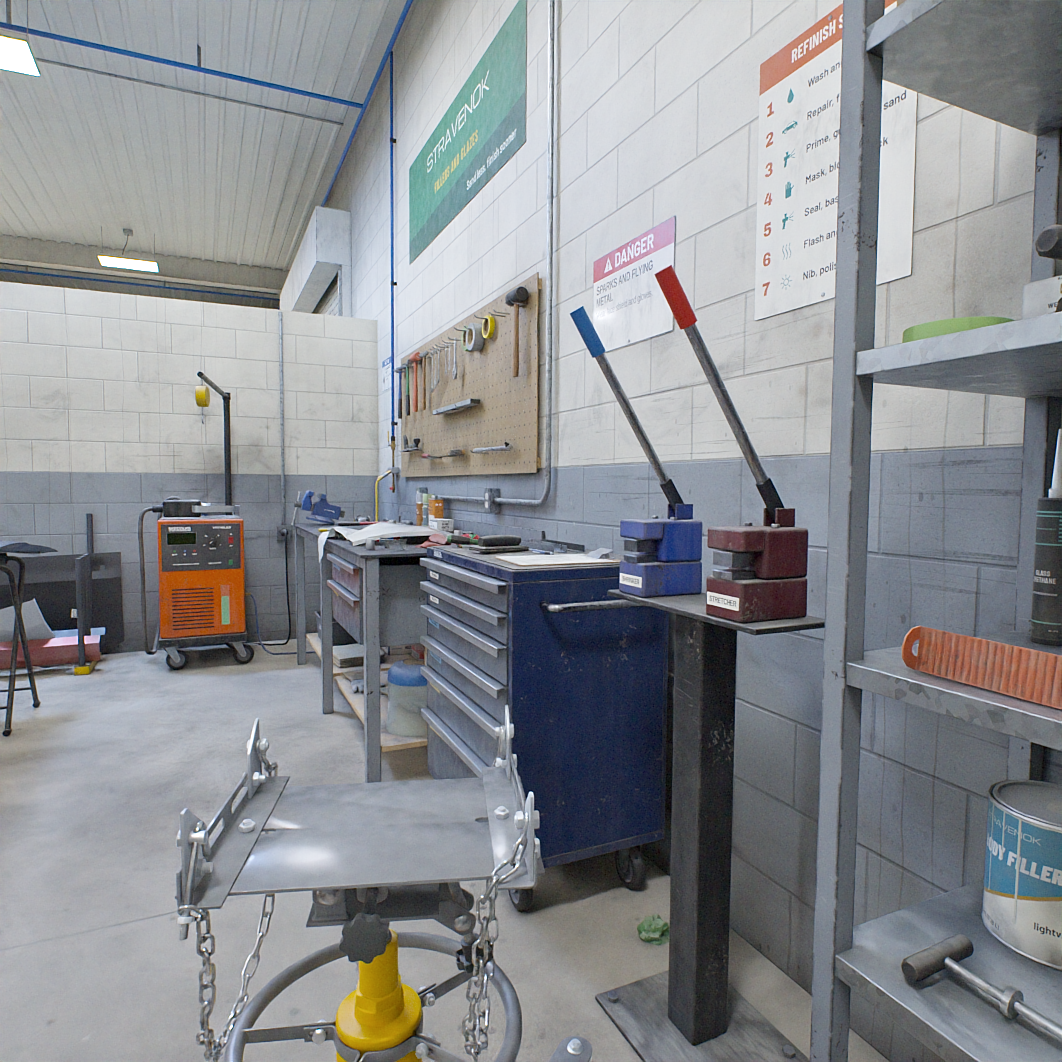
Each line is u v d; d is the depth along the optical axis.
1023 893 0.940
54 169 6.880
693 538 1.530
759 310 1.689
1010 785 1.039
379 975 0.809
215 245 9.017
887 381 0.943
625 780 1.913
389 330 5.027
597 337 1.441
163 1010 1.530
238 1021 0.829
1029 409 1.102
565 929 1.825
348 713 3.544
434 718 2.300
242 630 4.445
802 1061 1.391
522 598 1.750
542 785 1.805
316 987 1.606
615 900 1.955
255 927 1.823
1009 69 0.907
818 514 1.544
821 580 1.540
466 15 3.479
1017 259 1.155
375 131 5.306
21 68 4.483
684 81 1.935
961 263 1.240
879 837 1.418
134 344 4.698
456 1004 1.557
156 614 4.847
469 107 3.450
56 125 6.029
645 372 2.136
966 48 0.865
